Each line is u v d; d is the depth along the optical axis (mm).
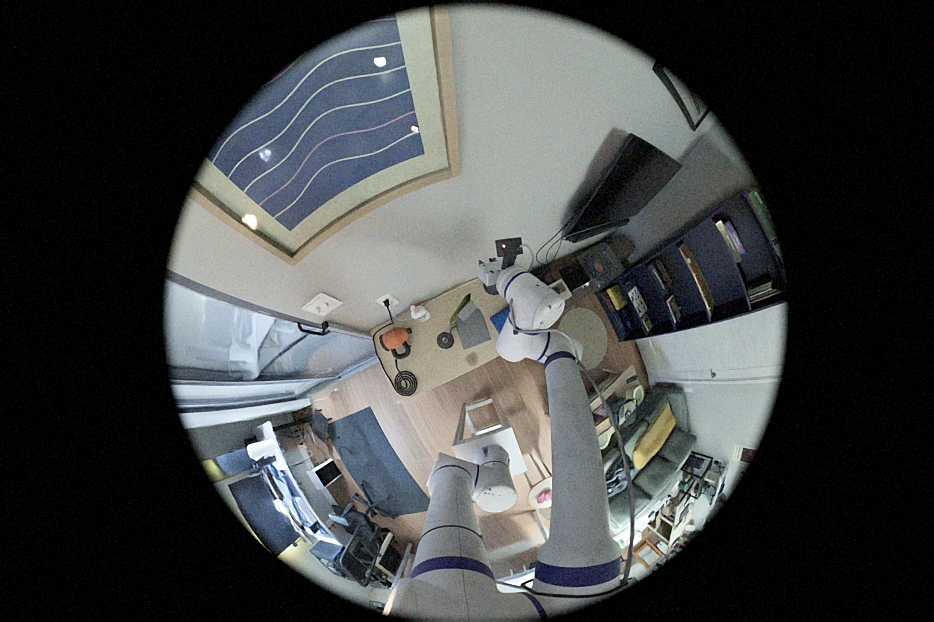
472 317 843
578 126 228
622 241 1086
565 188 481
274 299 276
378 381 1489
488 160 296
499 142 255
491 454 617
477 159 285
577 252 1307
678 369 1009
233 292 151
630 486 94
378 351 793
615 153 328
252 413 555
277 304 296
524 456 1316
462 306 819
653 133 201
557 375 323
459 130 204
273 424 925
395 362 743
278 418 1044
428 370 777
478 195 395
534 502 801
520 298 363
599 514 82
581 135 257
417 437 1359
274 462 536
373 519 973
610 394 1079
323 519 619
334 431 1298
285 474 523
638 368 1521
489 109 174
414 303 830
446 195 353
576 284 1174
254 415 567
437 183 309
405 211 340
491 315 847
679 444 675
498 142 255
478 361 791
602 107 159
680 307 863
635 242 1147
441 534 121
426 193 322
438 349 803
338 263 354
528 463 1292
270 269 212
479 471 469
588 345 1596
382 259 445
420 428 1386
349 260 371
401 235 404
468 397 1477
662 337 1184
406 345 752
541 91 140
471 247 626
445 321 837
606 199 500
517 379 1521
